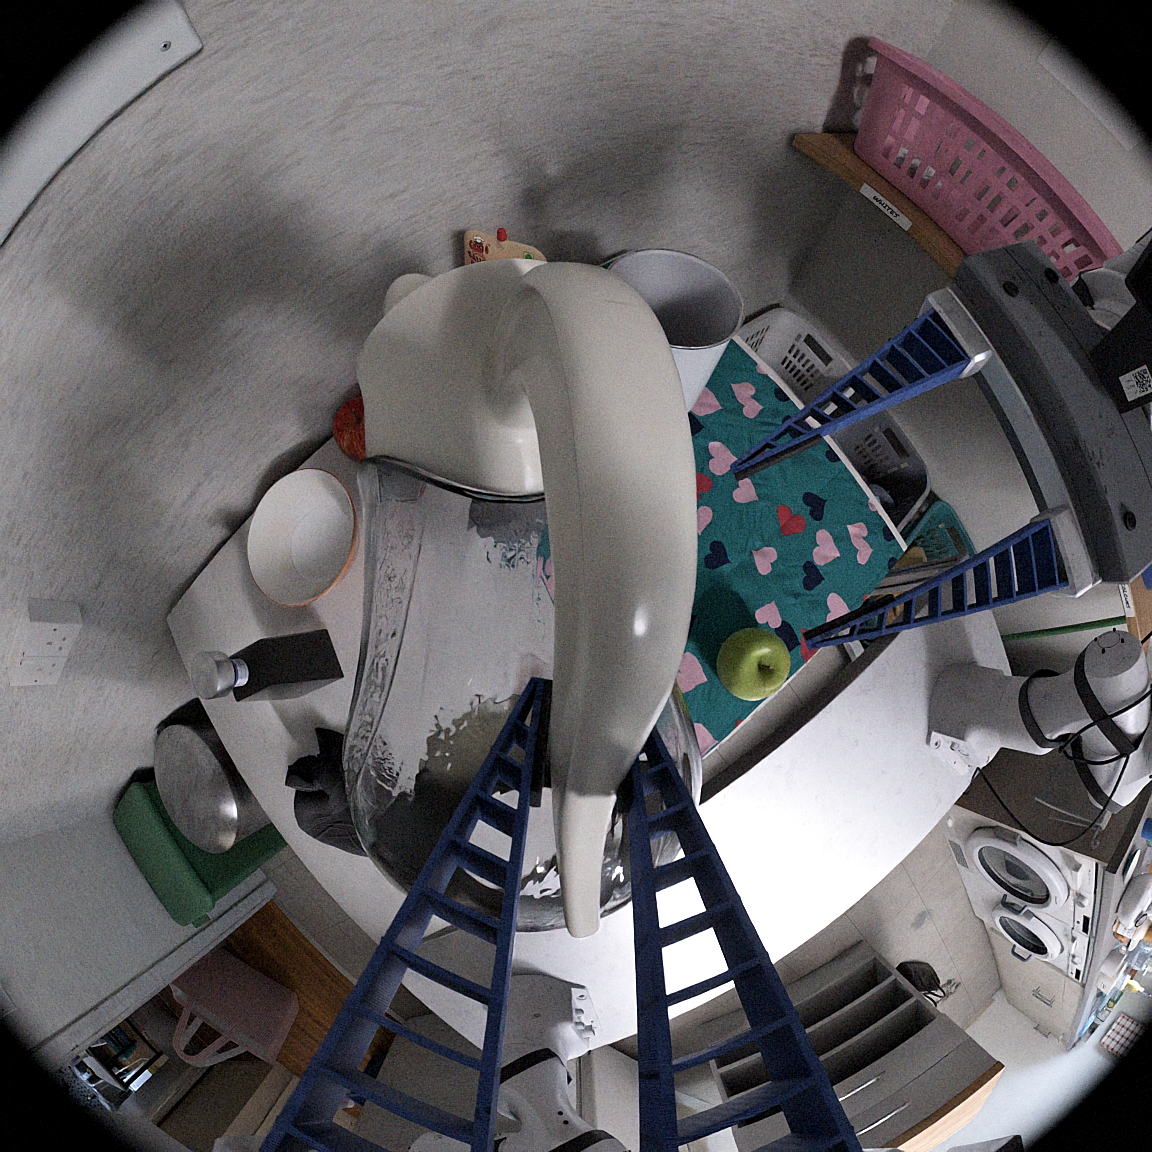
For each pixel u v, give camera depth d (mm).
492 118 224
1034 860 530
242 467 403
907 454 1089
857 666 563
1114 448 51
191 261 171
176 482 329
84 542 251
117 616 360
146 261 137
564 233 430
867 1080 409
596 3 122
